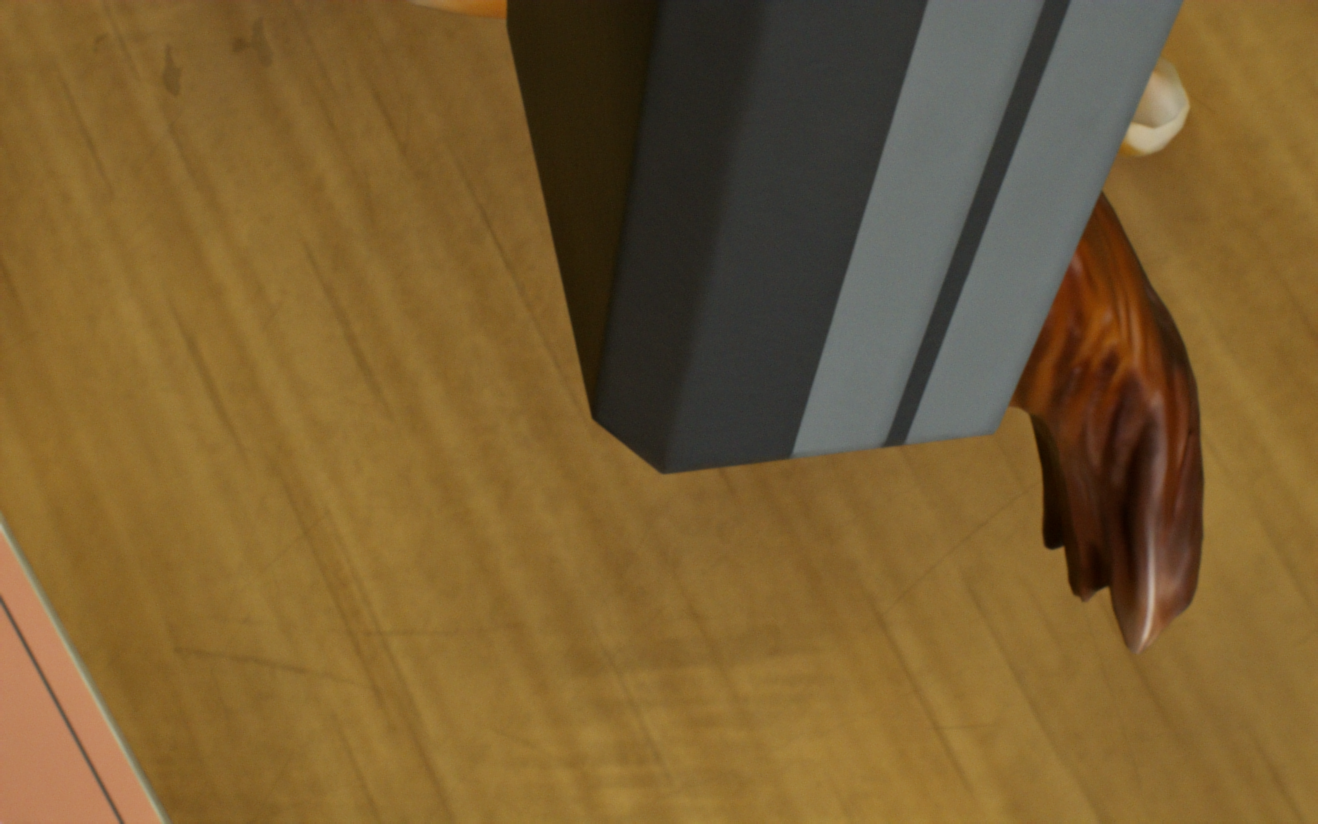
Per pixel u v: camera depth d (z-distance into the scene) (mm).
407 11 366
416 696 347
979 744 318
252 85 373
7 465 377
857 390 85
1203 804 307
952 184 75
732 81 69
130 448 370
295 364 363
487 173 357
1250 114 319
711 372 82
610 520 341
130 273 375
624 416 86
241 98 374
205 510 364
